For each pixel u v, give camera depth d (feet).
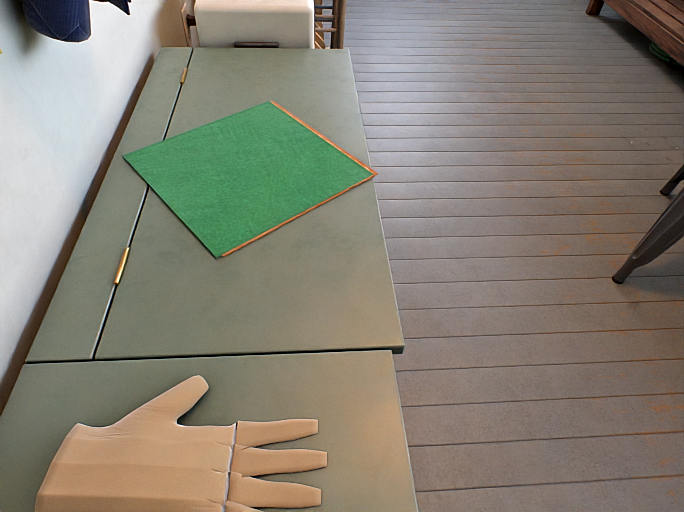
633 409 3.287
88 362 1.664
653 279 4.130
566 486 2.919
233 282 1.937
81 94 2.301
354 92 3.053
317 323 1.816
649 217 4.697
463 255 4.234
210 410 1.563
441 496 2.850
